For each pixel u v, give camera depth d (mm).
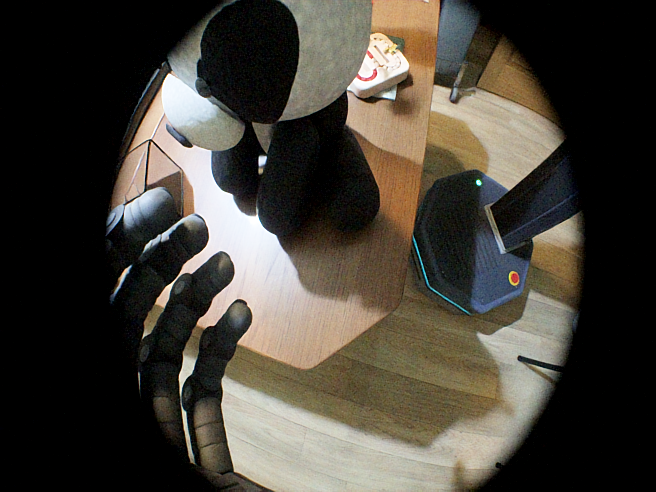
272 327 270
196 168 323
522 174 1160
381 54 352
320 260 289
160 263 77
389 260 289
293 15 96
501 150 1196
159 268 78
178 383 76
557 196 518
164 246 78
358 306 276
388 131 334
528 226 651
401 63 341
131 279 69
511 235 736
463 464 839
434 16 408
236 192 279
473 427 876
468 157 1182
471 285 773
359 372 943
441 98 1280
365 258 289
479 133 1221
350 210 233
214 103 144
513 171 1164
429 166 1168
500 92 1267
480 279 778
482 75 1216
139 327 71
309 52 113
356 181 230
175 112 134
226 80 116
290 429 889
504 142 1209
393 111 343
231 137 152
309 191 251
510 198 706
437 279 784
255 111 137
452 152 1189
